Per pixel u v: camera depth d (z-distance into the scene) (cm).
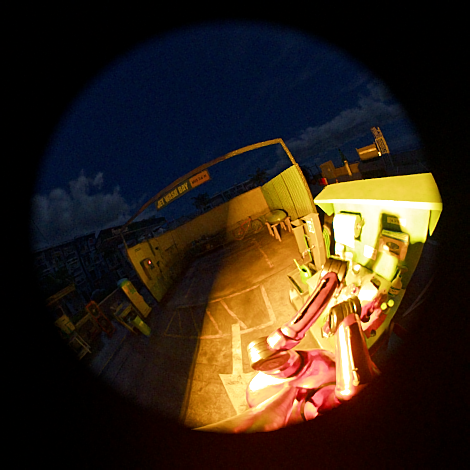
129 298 200.6
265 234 583.8
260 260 368.6
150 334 133.3
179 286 410.4
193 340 131.4
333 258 26.2
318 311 17.9
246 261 407.1
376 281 23.6
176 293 356.6
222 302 242.5
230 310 206.0
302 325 17.2
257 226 691.4
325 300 18.9
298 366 9.6
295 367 9.4
